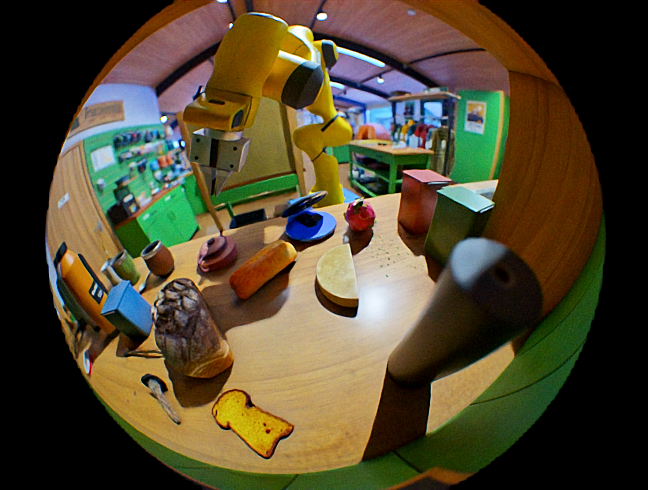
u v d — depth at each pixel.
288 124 1.170
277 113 1.097
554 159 0.084
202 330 0.154
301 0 0.840
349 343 0.212
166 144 2.015
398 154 1.613
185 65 1.425
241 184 1.337
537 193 0.134
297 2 0.883
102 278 0.337
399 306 0.248
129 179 1.198
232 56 0.116
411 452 0.065
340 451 0.095
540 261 0.142
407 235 0.393
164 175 1.992
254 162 1.269
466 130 2.208
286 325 0.243
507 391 0.060
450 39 0.979
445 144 1.791
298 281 0.315
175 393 0.130
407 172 0.361
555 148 0.074
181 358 0.121
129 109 0.985
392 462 0.059
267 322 0.248
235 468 0.058
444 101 2.950
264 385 0.167
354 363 0.188
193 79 2.094
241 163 0.244
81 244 0.519
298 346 0.214
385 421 0.120
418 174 0.346
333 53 0.365
